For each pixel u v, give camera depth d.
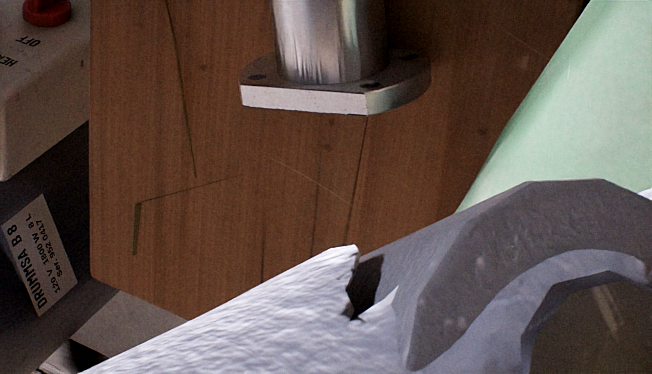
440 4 0.310
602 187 0.059
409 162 0.337
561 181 0.059
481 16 0.306
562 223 0.058
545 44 0.301
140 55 0.362
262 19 0.336
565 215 0.058
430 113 0.326
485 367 0.053
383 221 0.351
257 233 0.375
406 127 0.332
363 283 0.061
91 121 0.385
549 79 0.265
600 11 0.252
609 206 0.059
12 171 0.789
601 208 0.059
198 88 0.358
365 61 0.300
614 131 0.245
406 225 0.347
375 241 0.355
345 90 0.294
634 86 0.239
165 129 0.372
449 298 0.054
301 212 0.363
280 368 0.052
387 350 0.053
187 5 0.346
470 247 0.055
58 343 0.889
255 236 0.376
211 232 0.383
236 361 0.052
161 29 0.354
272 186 0.363
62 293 0.842
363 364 0.052
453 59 0.315
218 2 0.340
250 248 0.379
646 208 0.060
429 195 0.339
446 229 0.056
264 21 0.337
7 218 0.809
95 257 0.414
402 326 0.053
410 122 0.331
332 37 0.295
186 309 0.405
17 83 0.766
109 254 0.410
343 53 0.297
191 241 0.389
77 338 1.128
